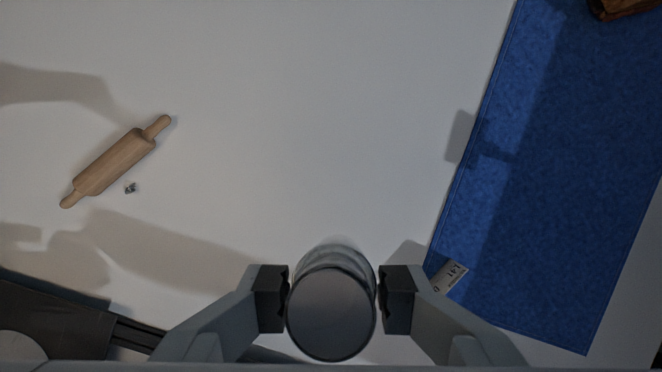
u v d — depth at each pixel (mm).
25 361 52
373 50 447
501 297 472
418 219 467
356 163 460
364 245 469
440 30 445
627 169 458
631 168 458
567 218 463
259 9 442
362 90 452
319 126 455
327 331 73
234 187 462
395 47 447
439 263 468
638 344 483
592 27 442
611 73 447
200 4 441
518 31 442
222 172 460
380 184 462
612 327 481
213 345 63
